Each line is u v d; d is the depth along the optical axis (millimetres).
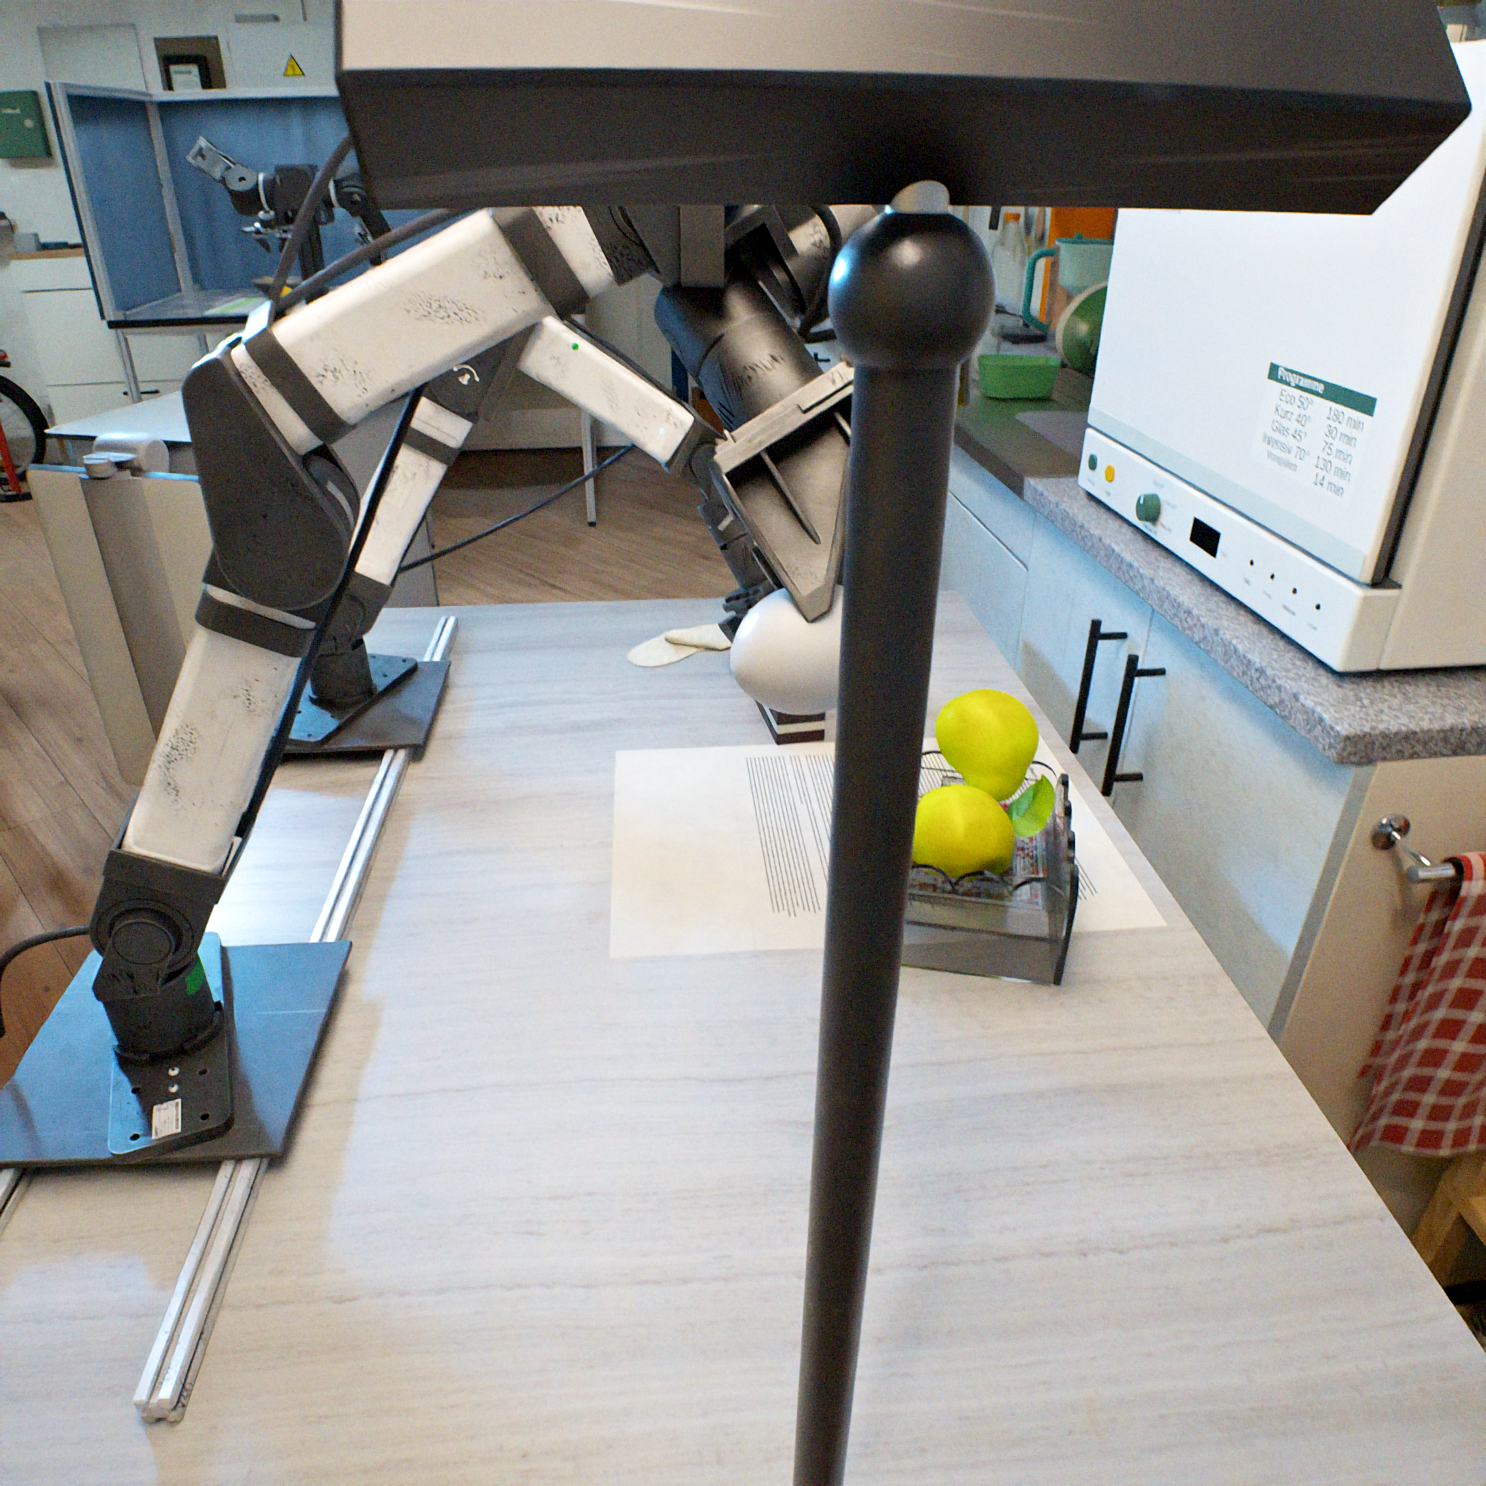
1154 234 1088
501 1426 510
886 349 168
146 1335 546
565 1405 520
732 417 533
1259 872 941
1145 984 791
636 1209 621
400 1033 744
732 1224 613
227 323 3476
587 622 1387
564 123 142
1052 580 1372
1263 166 165
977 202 167
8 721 2630
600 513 4127
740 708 1178
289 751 1045
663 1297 572
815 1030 750
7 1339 540
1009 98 146
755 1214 619
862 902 225
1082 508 1268
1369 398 787
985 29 146
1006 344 2348
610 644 1327
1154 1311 563
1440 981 831
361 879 878
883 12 144
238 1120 641
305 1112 681
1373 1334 548
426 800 1010
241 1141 628
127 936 608
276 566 524
